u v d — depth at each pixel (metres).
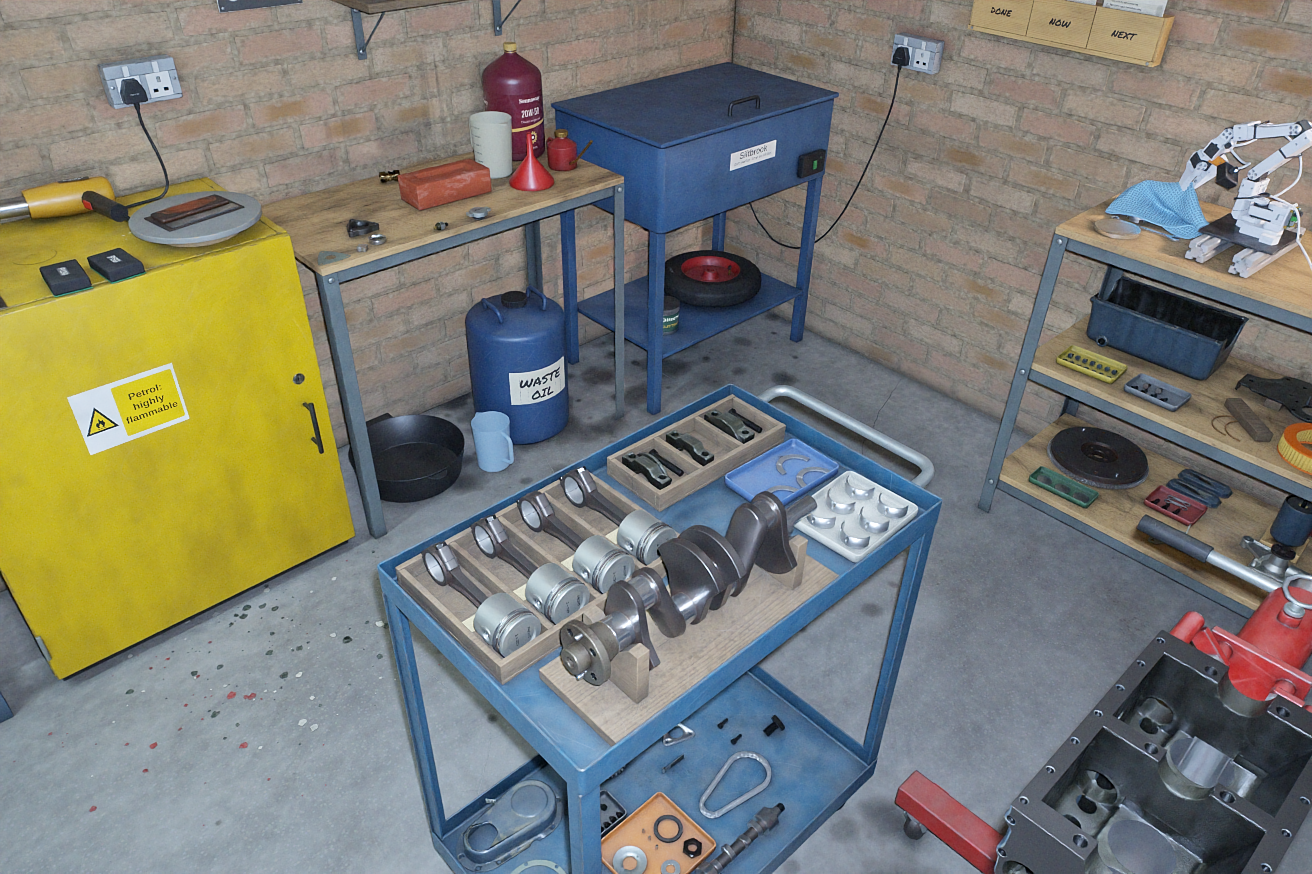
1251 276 2.031
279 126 2.358
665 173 2.618
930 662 2.258
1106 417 2.817
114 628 2.145
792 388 1.707
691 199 2.737
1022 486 2.597
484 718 2.102
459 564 1.362
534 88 2.607
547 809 1.731
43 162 2.045
